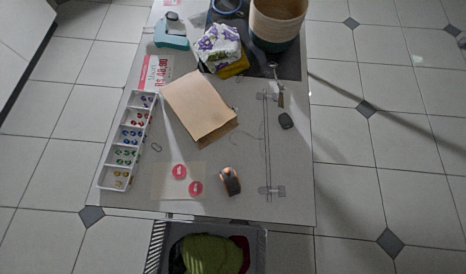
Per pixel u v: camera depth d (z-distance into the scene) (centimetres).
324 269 103.9
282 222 52.5
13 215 110.3
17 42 127.7
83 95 138.1
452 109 140.2
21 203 112.4
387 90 144.8
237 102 65.3
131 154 58.0
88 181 117.3
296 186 56.0
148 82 67.3
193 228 109.1
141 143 57.1
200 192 54.7
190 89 64.1
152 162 57.6
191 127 57.5
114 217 110.6
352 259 105.8
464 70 152.8
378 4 177.4
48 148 124.0
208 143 59.9
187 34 75.5
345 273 103.5
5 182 116.3
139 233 108.0
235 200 54.3
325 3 176.8
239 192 52.0
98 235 107.3
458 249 108.8
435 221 113.6
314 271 103.5
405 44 161.1
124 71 146.0
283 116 62.5
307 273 103.1
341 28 166.2
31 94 137.4
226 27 72.3
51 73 144.0
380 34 164.5
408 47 160.0
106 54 151.3
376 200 116.9
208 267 93.2
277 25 58.9
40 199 113.3
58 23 161.3
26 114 132.0
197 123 58.1
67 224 109.0
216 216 52.7
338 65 152.1
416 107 140.2
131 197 54.0
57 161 121.2
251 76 68.9
